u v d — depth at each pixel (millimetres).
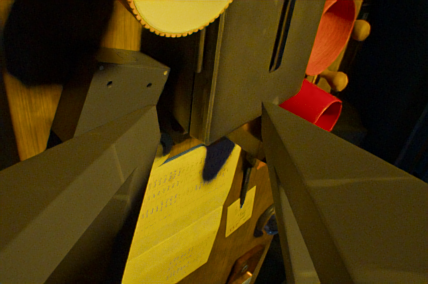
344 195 55
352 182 58
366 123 2290
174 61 423
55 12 322
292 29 425
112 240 81
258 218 952
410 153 2153
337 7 584
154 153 105
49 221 56
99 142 79
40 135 381
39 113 366
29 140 375
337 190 56
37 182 63
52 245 57
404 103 2077
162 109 488
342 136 2075
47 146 394
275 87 469
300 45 456
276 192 88
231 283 1044
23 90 341
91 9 344
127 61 367
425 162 2155
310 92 595
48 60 342
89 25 352
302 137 76
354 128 2061
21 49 318
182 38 396
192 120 437
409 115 2080
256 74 425
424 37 1875
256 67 417
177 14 285
